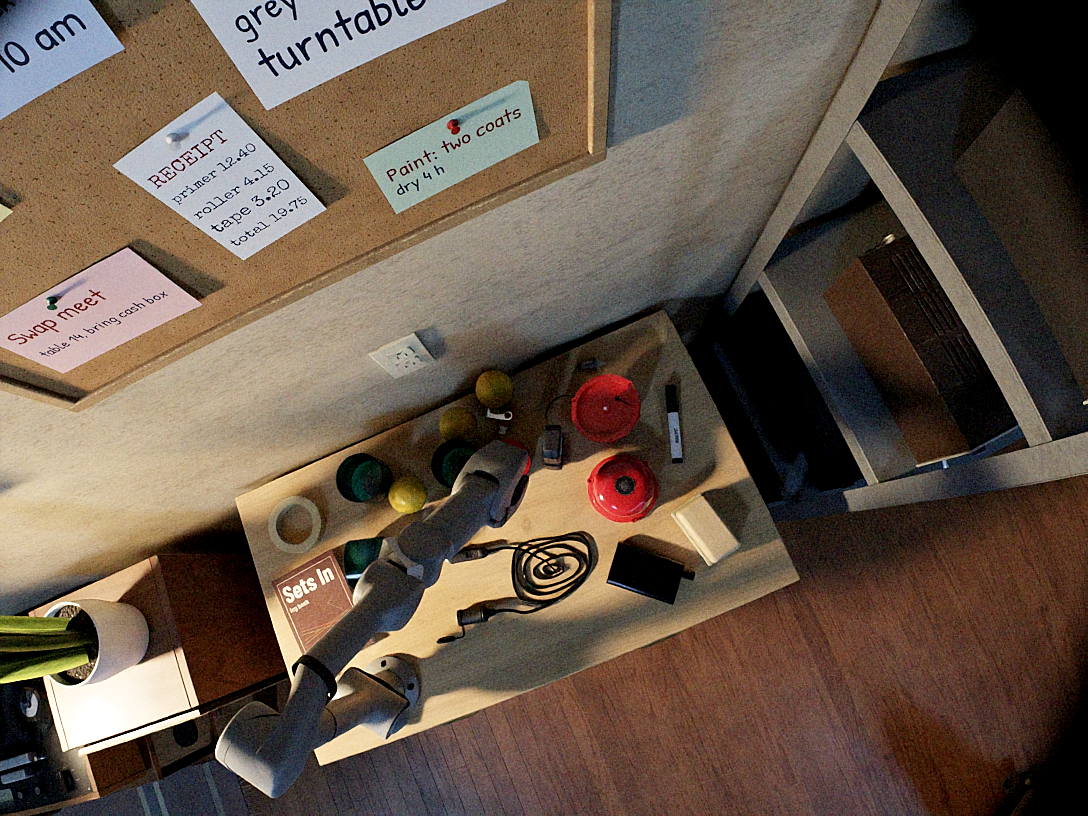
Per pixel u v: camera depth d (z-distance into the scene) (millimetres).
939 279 538
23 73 254
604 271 815
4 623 790
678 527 937
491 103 424
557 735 1662
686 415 967
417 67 369
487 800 1658
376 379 862
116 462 772
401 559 704
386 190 467
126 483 853
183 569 1090
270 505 1058
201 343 563
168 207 395
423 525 749
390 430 1047
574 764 1640
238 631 1177
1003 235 486
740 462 939
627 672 1664
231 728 509
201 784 1795
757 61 498
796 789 1527
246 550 1641
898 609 1570
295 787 1752
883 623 1570
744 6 426
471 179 502
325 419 934
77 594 1048
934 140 533
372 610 641
